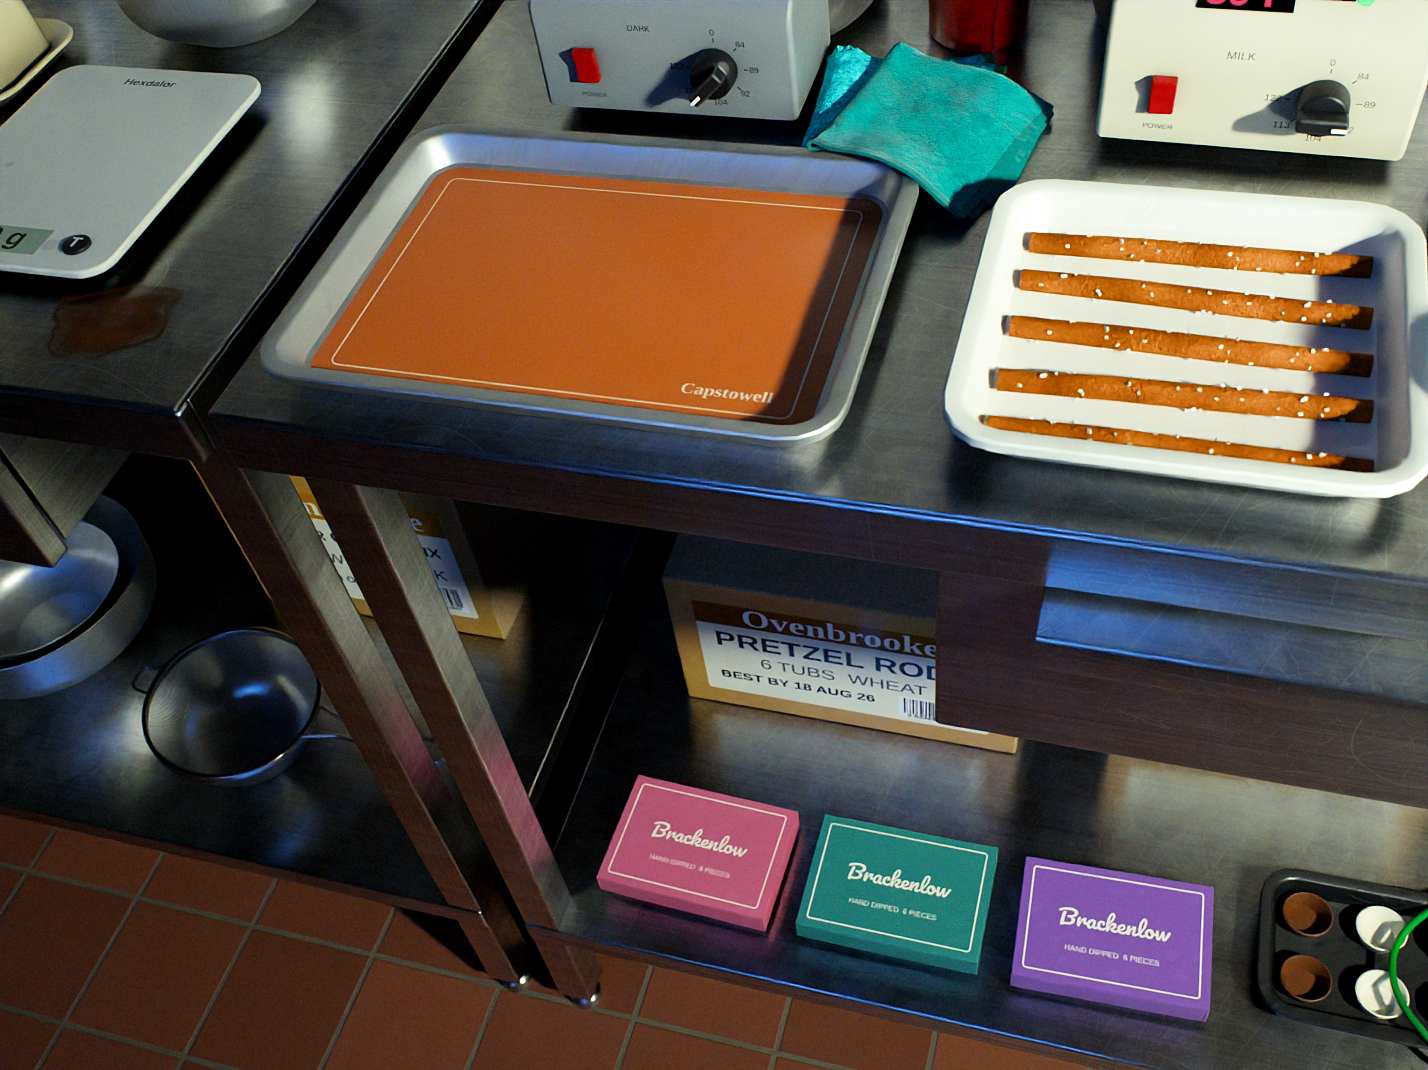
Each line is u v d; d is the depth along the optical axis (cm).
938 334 75.3
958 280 78.0
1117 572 66.8
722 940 128.9
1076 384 69.6
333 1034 148.1
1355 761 73.8
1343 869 126.8
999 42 91.8
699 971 128.8
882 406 72.2
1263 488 65.4
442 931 154.5
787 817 132.4
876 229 80.8
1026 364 72.5
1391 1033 114.7
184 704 153.5
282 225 88.5
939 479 68.5
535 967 150.5
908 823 134.6
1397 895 122.1
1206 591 66.1
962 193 81.3
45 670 148.4
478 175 88.7
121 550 166.2
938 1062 139.4
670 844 131.9
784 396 72.6
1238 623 67.2
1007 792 135.6
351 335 79.7
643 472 71.1
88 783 148.0
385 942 154.3
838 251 79.9
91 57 105.5
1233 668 65.6
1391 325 69.4
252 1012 150.7
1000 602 71.9
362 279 83.0
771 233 81.6
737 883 128.5
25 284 87.4
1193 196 75.8
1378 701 64.3
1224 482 65.7
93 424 81.6
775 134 89.1
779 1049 141.9
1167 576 66.0
